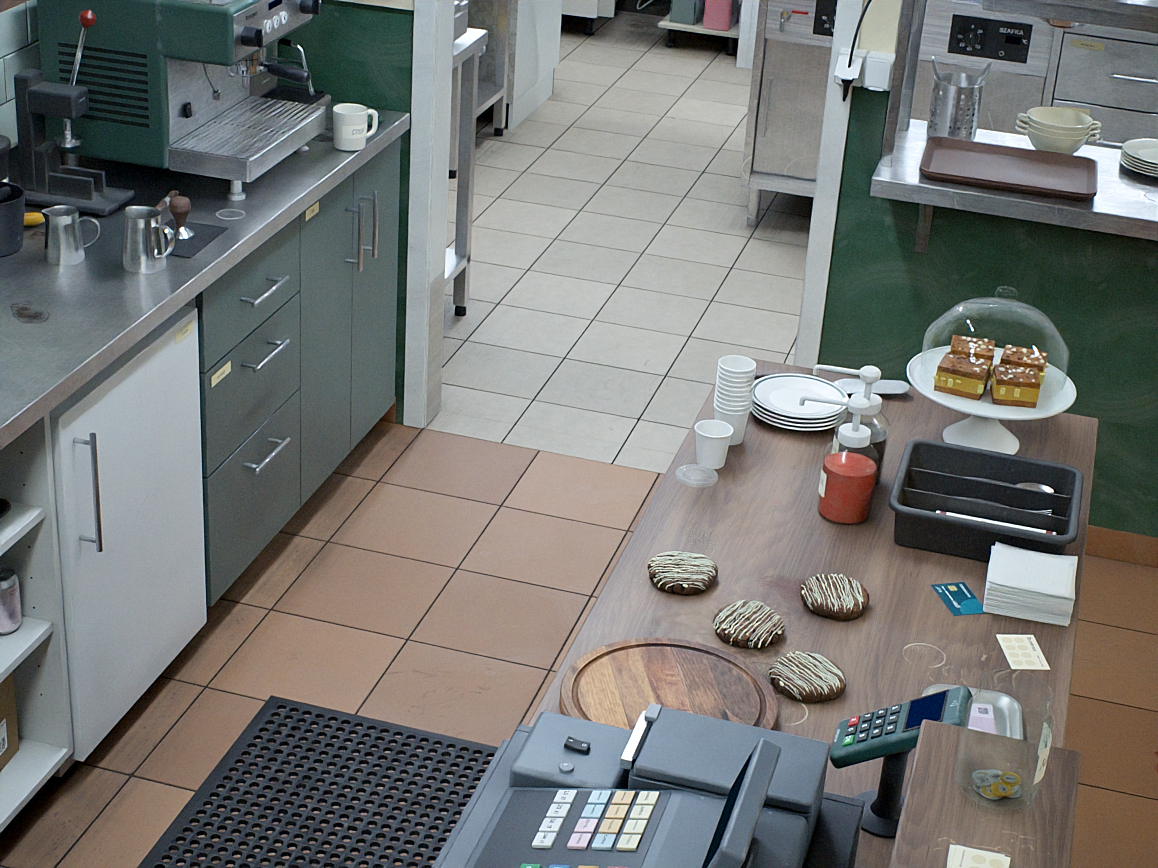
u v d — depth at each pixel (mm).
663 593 2711
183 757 3802
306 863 3524
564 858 1931
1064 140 4489
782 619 2669
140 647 3813
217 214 3997
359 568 4494
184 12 3902
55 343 3379
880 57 4349
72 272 3672
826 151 4516
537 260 6310
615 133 7581
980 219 4491
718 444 3037
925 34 6249
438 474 4936
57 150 3996
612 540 4687
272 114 4288
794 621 2666
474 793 2124
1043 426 3279
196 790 3712
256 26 3998
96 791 3687
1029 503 2942
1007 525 2871
